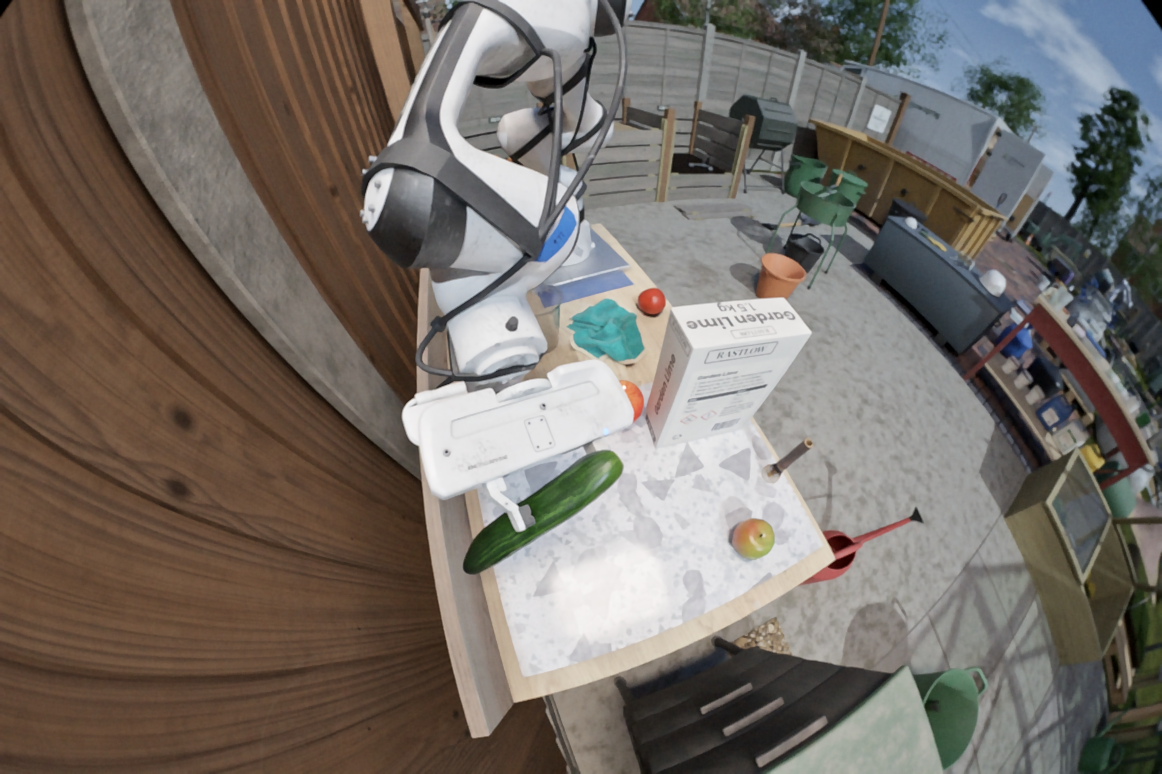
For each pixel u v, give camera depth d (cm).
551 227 22.1
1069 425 82.3
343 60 42.1
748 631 94.5
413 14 69.8
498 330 25.9
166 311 12.4
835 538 98.5
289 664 14.8
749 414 48.7
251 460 19.6
